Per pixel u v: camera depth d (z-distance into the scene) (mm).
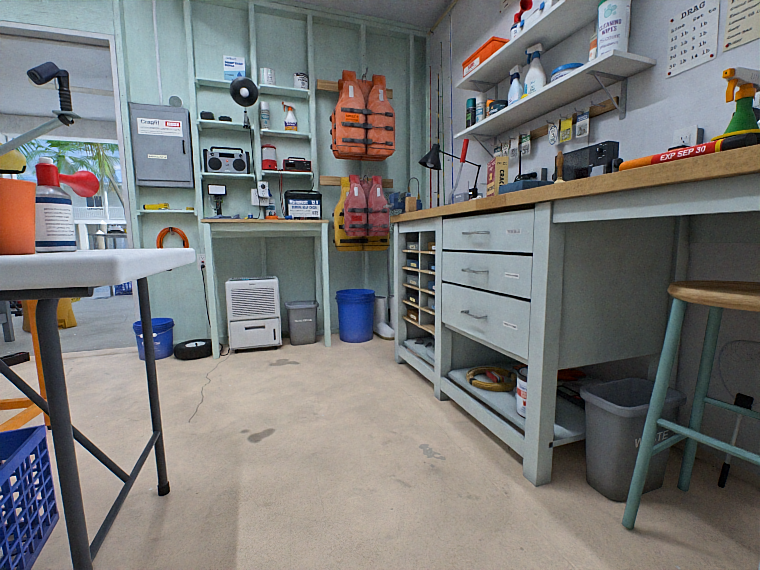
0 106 4276
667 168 658
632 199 754
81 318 3547
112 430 1413
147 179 2319
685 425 1226
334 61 2714
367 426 1433
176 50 2372
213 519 954
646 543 860
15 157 4001
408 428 1415
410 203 1900
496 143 2129
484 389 1441
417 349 1987
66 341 2712
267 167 2530
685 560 810
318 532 910
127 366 2151
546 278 987
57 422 546
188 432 1397
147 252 647
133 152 2325
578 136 1531
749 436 1058
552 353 1024
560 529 908
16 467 783
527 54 1693
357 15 2644
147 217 2433
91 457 1233
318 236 2733
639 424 962
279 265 2759
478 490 1058
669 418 1003
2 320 2641
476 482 1093
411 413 1538
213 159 2402
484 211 1310
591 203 850
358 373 2009
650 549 842
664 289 1175
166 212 2425
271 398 1698
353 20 2639
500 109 1845
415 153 3017
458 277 1438
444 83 2677
